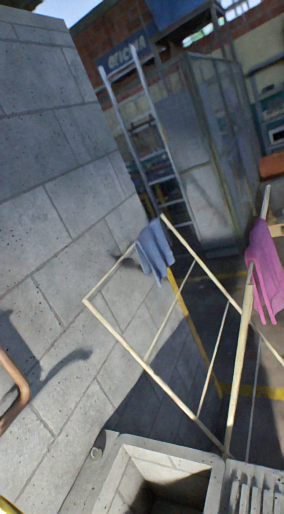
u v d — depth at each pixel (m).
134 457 0.845
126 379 1.050
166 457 0.762
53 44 1.001
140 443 0.811
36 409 0.733
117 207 1.171
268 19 4.737
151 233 1.101
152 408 1.157
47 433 0.749
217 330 2.351
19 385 0.683
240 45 5.041
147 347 1.195
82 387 0.871
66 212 0.928
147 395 1.143
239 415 1.658
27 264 0.777
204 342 2.288
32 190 0.829
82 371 0.880
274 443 1.460
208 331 2.382
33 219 0.816
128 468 0.836
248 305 0.561
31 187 0.828
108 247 1.081
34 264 0.796
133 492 0.836
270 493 0.600
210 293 2.855
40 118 0.897
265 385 1.759
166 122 2.916
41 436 0.733
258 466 0.652
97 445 0.859
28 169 0.829
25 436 0.698
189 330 1.557
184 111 2.796
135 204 1.292
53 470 0.746
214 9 4.096
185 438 1.341
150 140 6.494
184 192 3.082
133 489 0.838
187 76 2.566
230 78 4.431
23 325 0.739
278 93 5.164
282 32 4.736
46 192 0.871
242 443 1.520
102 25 5.774
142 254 1.067
